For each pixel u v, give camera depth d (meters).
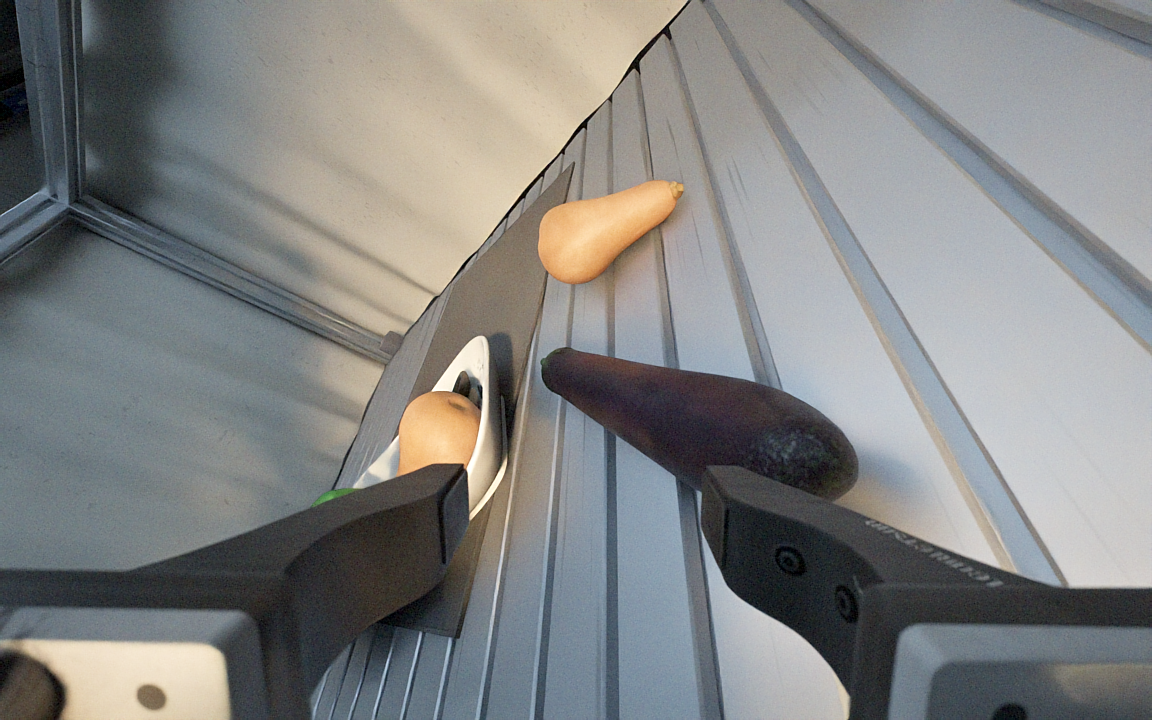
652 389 0.192
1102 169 0.139
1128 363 0.115
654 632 0.185
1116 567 0.102
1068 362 0.124
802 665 0.140
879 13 0.255
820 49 0.283
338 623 0.079
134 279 0.807
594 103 0.634
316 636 0.074
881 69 0.244
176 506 0.714
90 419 0.692
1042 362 0.129
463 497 0.110
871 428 0.156
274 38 0.596
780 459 0.123
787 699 0.139
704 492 0.111
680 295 0.278
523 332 0.448
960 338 0.148
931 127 0.207
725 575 0.096
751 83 0.355
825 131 0.245
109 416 0.705
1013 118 0.168
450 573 0.336
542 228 0.347
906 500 0.139
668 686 0.170
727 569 0.095
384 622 0.387
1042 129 0.158
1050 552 0.111
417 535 0.091
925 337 0.156
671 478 0.216
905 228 0.181
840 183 0.219
